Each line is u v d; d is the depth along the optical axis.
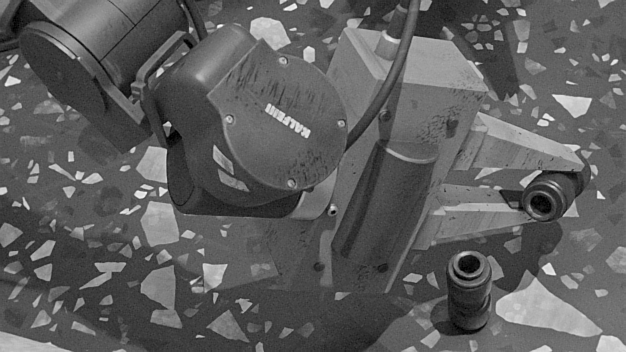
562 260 0.632
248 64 0.420
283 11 0.794
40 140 0.746
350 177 0.502
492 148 0.536
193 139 0.441
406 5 0.470
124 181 0.714
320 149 0.429
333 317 0.628
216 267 0.661
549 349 0.598
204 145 0.431
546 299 0.617
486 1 0.771
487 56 0.739
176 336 0.635
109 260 0.676
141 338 0.637
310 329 0.626
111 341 0.639
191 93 0.415
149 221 0.690
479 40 0.749
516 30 0.750
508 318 0.613
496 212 0.572
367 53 0.482
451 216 0.560
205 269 0.662
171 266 0.666
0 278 0.679
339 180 0.501
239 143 0.412
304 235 0.524
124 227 0.690
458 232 0.571
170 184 0.502
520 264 0.634
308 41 0.771
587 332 0.602
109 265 0.673
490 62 0.735
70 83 0.466
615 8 0.750
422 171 0.493
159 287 0.658
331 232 0.522
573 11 0.753
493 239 0.647
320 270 0.535
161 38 0.468
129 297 0.656
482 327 0.612
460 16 0.766
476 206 0.568
